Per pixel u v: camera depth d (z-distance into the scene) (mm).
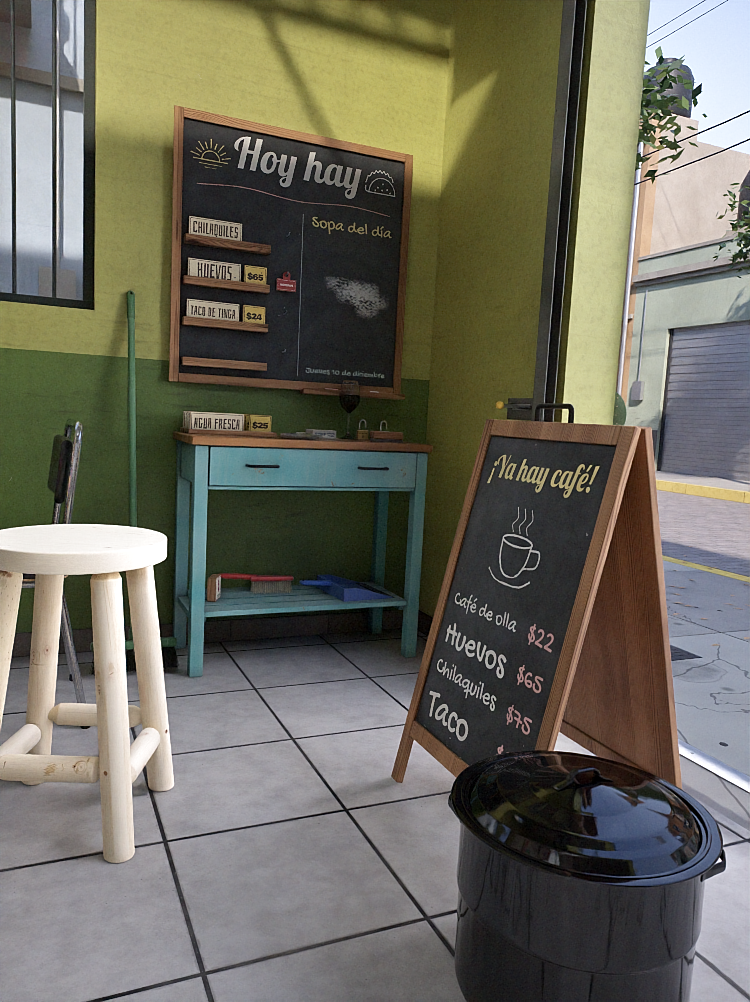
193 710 2276
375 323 3024
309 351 2929
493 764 1336
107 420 2691
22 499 2613
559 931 1038
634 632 1608
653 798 1183
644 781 1243
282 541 3007
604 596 1673
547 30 2452
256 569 2978
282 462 2580
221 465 2498
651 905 1028
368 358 3030
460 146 2950
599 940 1027
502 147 2685
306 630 3087
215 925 1340
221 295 2771
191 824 1658
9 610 1496
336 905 1411
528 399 2477
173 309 2701
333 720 2256
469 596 1796
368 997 1194
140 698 1747
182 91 2658
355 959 1275
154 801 1746
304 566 3057
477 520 1840
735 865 1613
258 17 2729
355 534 3130
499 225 2701
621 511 1560
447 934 1349
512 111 2629
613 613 1658
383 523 3118
